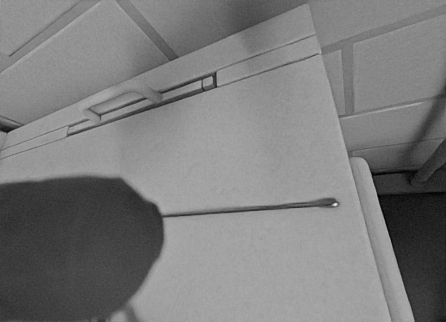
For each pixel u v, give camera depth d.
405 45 0.296
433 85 0.362
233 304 0.159
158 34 0.294
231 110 0.213
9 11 0.269
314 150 0.165
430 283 0.722
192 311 0.171
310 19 0.203
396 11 0.256
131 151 0.264
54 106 0.452
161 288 0.190
